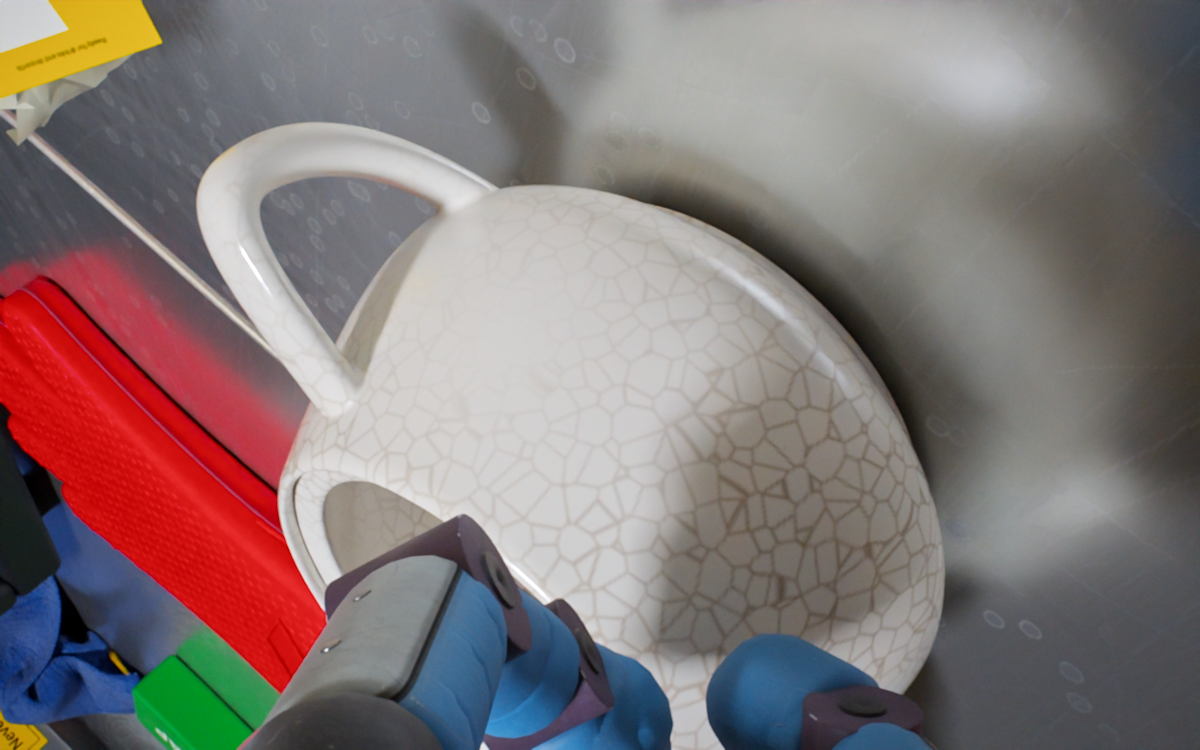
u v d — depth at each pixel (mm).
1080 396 257
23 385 647
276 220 427
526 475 247
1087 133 222
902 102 242
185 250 486
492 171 336
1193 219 220
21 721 990
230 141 415
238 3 365
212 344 524
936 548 272
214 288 490
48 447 697
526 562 244
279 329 265
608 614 244
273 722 129
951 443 287
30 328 585
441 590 161
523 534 245
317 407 275
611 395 249
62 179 520
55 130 495
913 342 276
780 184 274
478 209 282
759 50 256
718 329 253
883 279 271
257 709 831
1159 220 224
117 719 1169
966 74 230
